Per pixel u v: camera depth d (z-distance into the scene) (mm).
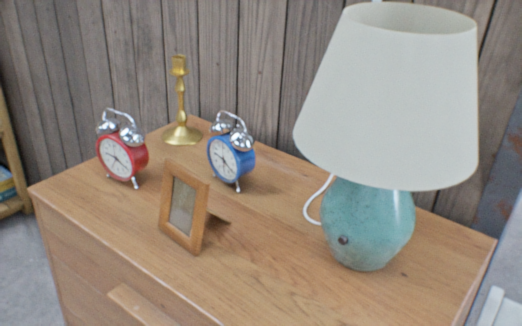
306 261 738
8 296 1749
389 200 646
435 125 526
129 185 900
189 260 730
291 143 1046
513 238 2153
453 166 552
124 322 850
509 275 1945
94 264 830
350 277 712
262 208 853
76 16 1376
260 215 835
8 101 1928
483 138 777
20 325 1640
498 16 693
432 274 724
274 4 929
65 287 977
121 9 1234
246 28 997
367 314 652
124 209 835
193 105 1204
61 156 1814
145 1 1161
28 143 1964
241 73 1056
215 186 908
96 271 837
